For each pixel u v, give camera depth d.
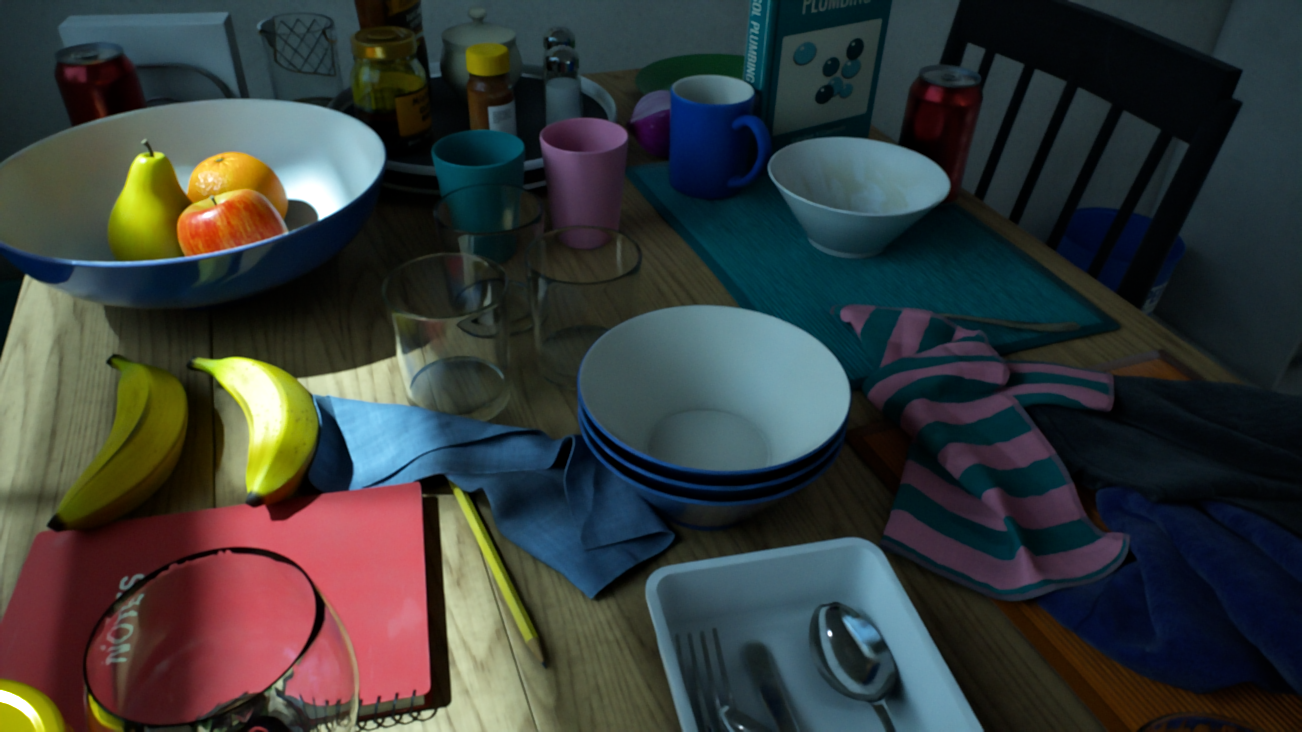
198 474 0.577
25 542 0.529
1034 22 1.069
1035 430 0.595
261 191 0.746
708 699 0.458
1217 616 0.473
